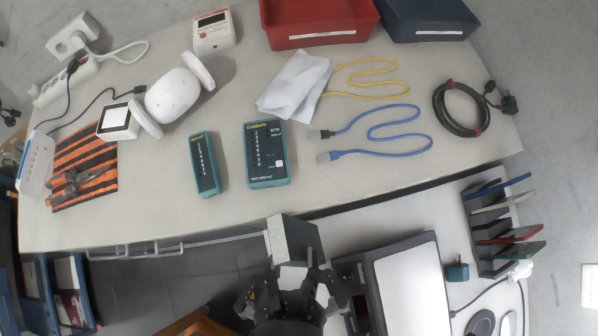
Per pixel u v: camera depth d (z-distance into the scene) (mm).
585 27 157
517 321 375
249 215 365
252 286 281
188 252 1193
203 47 428
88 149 393
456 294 411
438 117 396
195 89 372
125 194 372
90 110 425
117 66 458
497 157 390
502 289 405
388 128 403
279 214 333
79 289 974
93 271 1129
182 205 368
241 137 399
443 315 356
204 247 1203
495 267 366
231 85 428
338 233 453
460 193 469
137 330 1042
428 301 366
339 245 447
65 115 426
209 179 352
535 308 359
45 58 364
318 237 394
